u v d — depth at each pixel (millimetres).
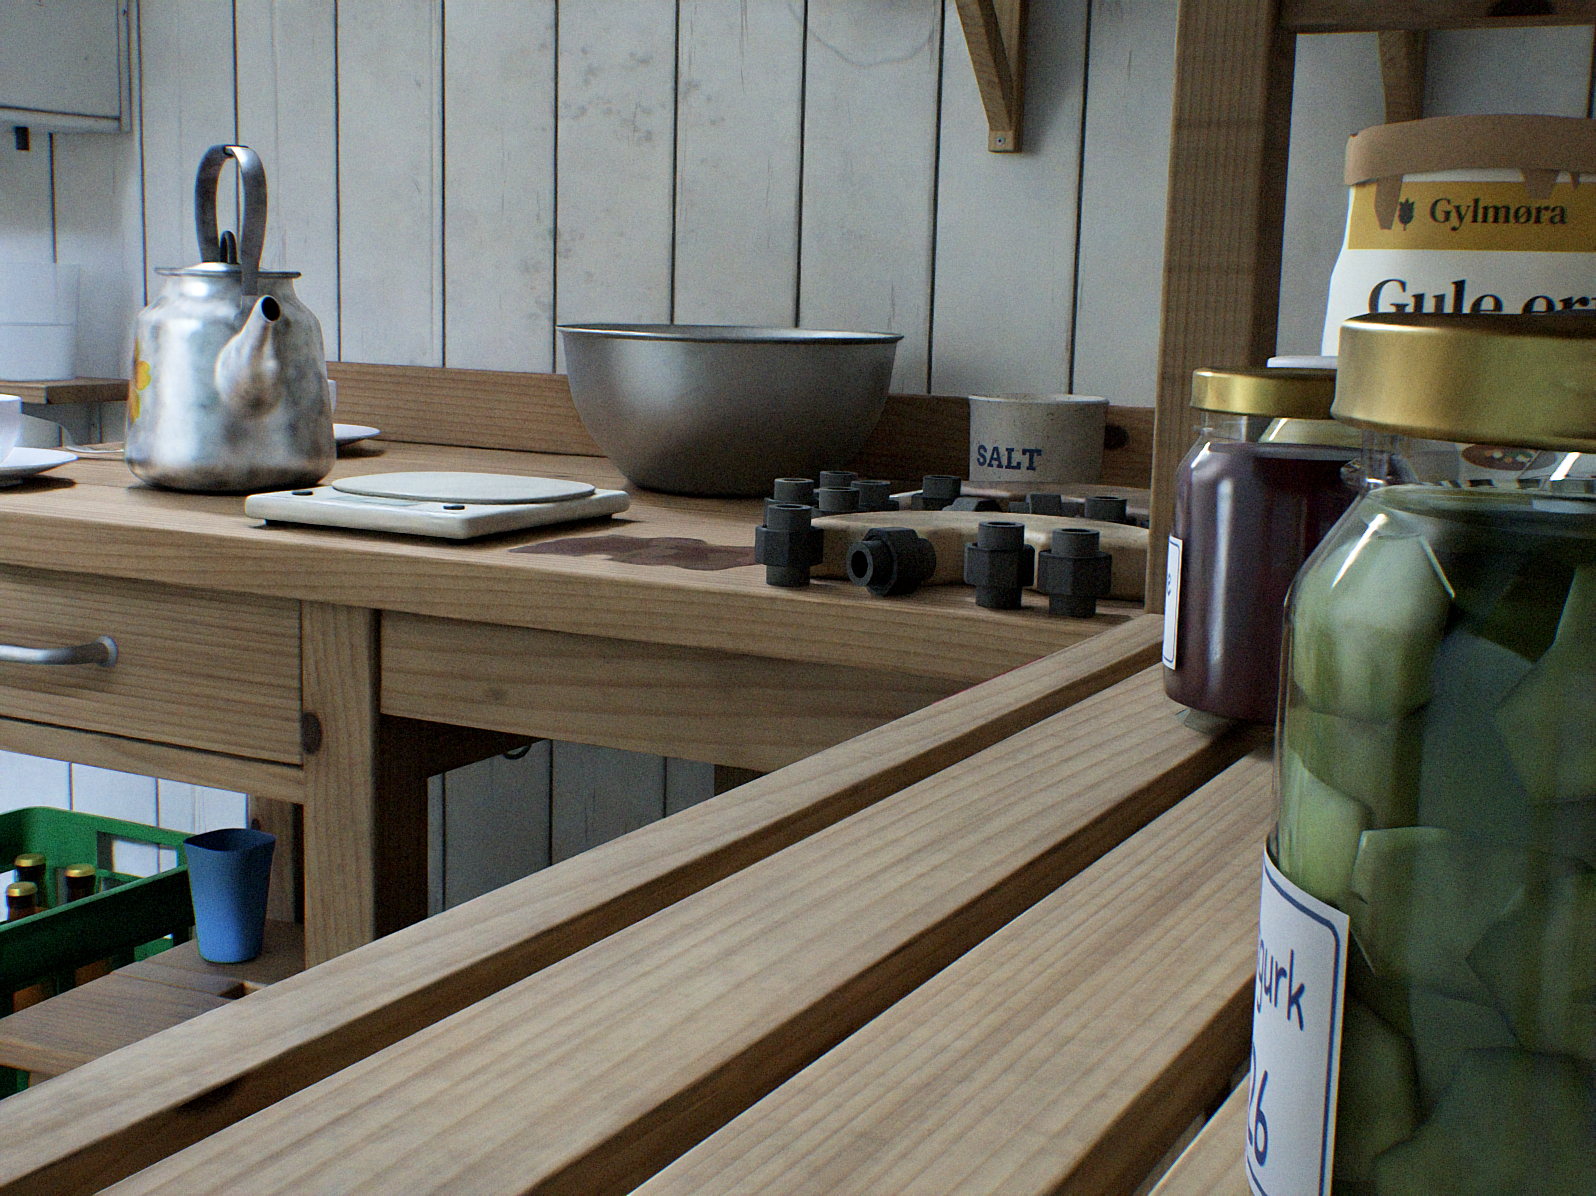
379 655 1238
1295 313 1524
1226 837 545
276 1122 350
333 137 1912
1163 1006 417
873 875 502
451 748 1331
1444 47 1453
